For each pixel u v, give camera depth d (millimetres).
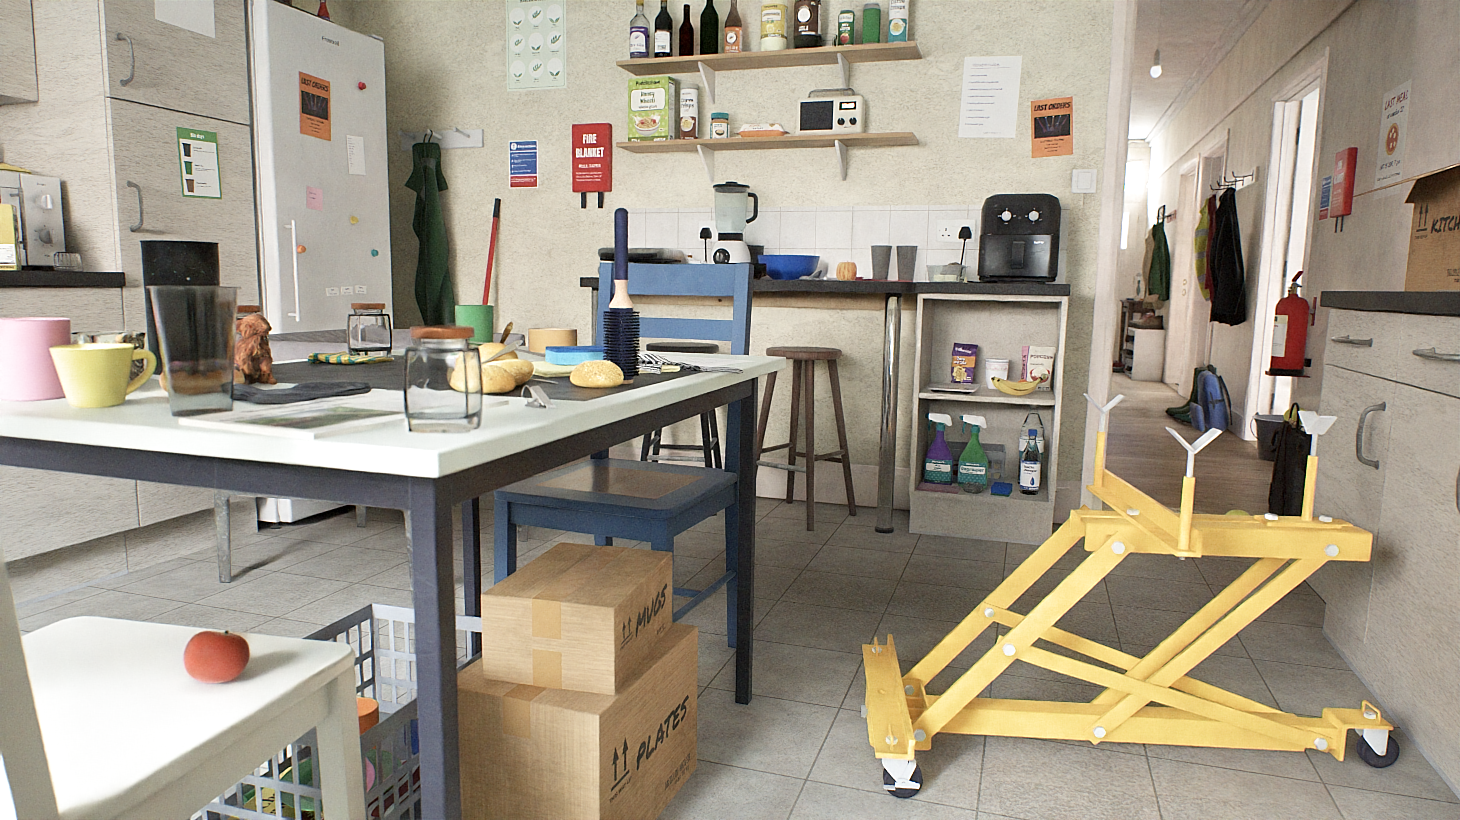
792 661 2204
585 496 1912
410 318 4379
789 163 3716
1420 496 1729
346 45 3336
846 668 2168
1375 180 3693
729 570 2238
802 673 2136
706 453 3569
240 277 3023
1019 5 3374
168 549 2896
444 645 904
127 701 954
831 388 3541
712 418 3786
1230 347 6235
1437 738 1737
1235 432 5852
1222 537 1660
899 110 3555
